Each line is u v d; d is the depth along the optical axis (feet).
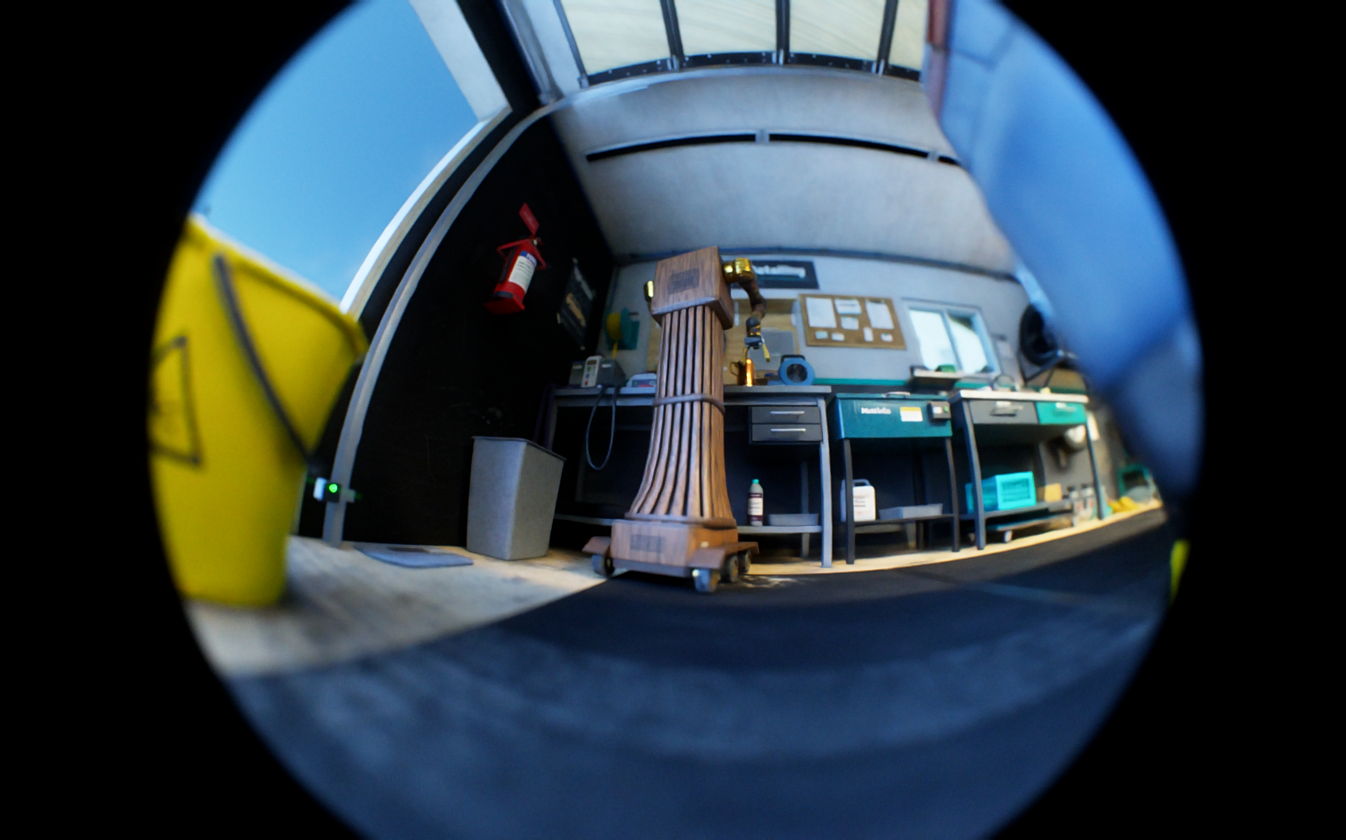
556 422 6.457
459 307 3.672
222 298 0.440
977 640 0.944
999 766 0.246
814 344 7.433
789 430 4.891
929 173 4.986
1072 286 0.507
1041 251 0.603
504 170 4.018
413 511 2.950
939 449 6.132
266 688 0.235
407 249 2.667
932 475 5.989
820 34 2.563
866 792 0.345
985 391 4.565
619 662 1.169
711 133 5.240
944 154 4.327
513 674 0.892
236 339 0.524
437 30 1.915
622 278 9.183
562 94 4.319
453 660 0.858
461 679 0.750
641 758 0.550
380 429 2.575
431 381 3.301
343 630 0.724
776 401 5.315
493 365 4.488
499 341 4.596
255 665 0.271
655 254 8.901
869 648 1.201
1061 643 0.579
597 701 0.822
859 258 8.183
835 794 0.365
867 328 7.360
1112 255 0.317
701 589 2.671
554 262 6.040
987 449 5.847
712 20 2.632
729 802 0.391
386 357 2.621
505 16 2.495
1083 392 5.459
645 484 3.677
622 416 6.869
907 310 7.529
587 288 7.695
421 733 0.424
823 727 0.648
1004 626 0.973
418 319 3.013
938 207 5.776
